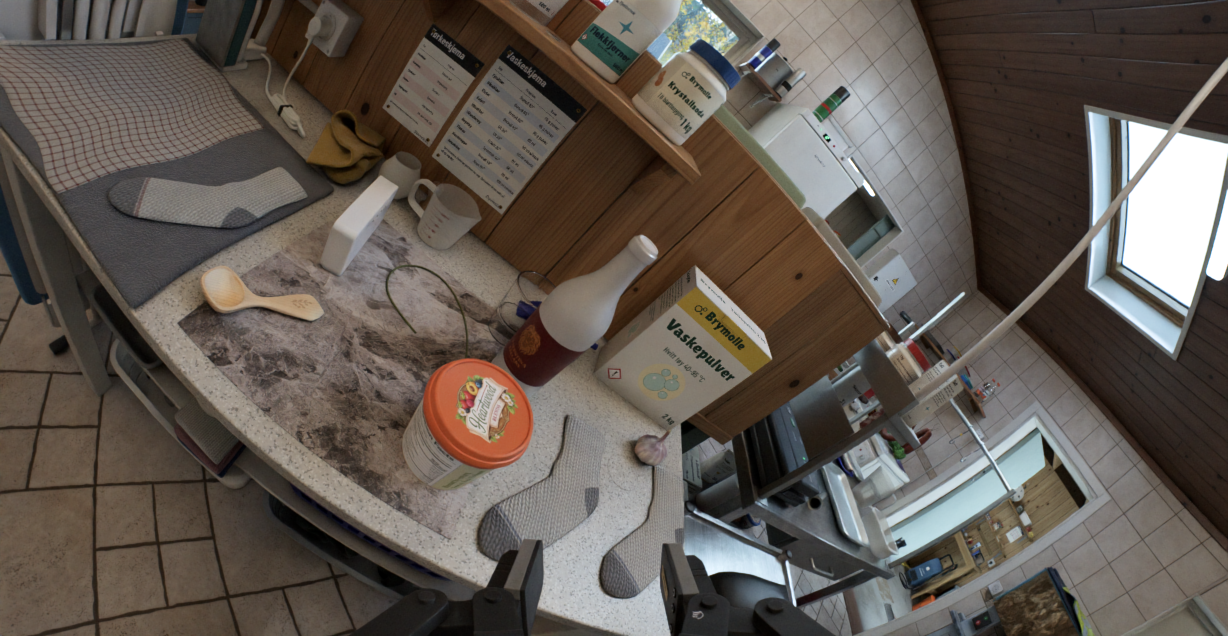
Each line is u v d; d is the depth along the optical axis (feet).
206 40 1.190
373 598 2.501
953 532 3.269
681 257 2.340
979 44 5.587
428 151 2.092
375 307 1.475
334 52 1.682
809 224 2.188
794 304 2.447
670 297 2.170
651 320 2.152
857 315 2.628
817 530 3.055
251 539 2.013
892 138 8.502
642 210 2.216
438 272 1.896
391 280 1.629
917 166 8.756
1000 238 8.216
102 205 0.595
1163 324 3.298
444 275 1.916
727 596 1.525
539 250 2.368
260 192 1.226
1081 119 3.850
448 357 1.613
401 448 1.189
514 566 0.361
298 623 1.844
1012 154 6.355
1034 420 6.725
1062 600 3.158
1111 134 3.602
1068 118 4.165
